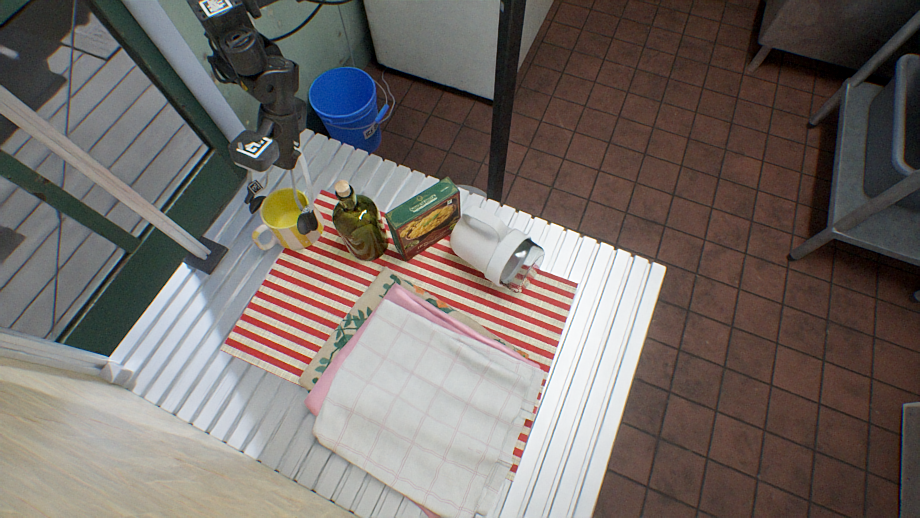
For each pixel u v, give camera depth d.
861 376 1.470
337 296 0.811
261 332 0.785
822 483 1.344
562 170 1.808
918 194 1.374
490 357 0.730
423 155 1.843
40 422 0.433
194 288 0.821
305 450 0.708
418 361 0.743
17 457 0.344
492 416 0.704
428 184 0.909
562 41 2.102
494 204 0.888
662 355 1.503
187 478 0.478
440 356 0.742
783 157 1.825
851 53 1.767
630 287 0.815
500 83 0.981
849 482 1.344
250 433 0.723
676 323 1.547
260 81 0.573
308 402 0.702
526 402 0.724
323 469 0.706
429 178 0.914
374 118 1.712
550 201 1.749
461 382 0.725
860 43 1.724
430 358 0.743
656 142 1.861
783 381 1.465
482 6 1.521
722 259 1.644
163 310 0.810
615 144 1.858
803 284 1.602
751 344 1.516
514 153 1.843
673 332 1.534
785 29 1.786
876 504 1.320
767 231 1.689
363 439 0.687
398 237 0.743
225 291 0.818
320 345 0.775
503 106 1.035
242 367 0.762
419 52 1.821
